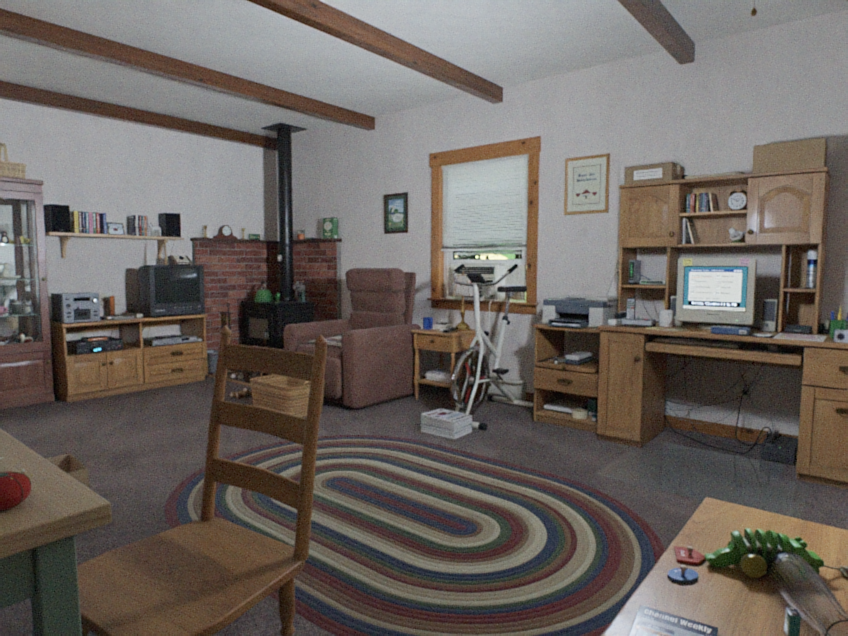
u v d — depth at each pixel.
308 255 6.096
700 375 3.696
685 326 3.439
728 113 3.487
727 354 3.029
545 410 4.018
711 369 3.651
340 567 2.030
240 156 6.075
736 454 3.277
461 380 3.868
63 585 0.789
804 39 3.209
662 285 3.544
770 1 2.998
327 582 1.932
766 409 3.462
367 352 4.239
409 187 5.196
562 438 3.588
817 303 2.997
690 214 3.385
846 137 3.117
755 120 3.396
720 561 1.200
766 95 3.350
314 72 4.165
